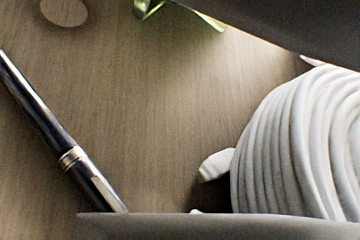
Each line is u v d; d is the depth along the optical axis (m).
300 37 0.067
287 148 0.154
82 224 0.058
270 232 0.061
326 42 0.068
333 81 0.187
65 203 0.160
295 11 0.057
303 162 0.145
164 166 0.188
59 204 0.158
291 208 0.143
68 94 0.188
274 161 0.158
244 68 0.252
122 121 0.192
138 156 0.185
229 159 0.193
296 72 0.273
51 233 0.151
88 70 0.200
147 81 0.212
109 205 0.153
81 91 0.192
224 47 0.255
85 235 0.055
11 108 0.172
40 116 0.163
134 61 0.216
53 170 0.165
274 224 0.071
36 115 0.163
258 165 0.168
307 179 0.141
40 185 0.159
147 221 0.061
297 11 0.057
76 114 0.184
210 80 0.233
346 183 0.150
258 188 0.162
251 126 0.188
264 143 0.170
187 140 0.202
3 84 0.169
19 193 0.154
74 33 0.209
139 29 0.231
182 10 0.257
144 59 0.220
